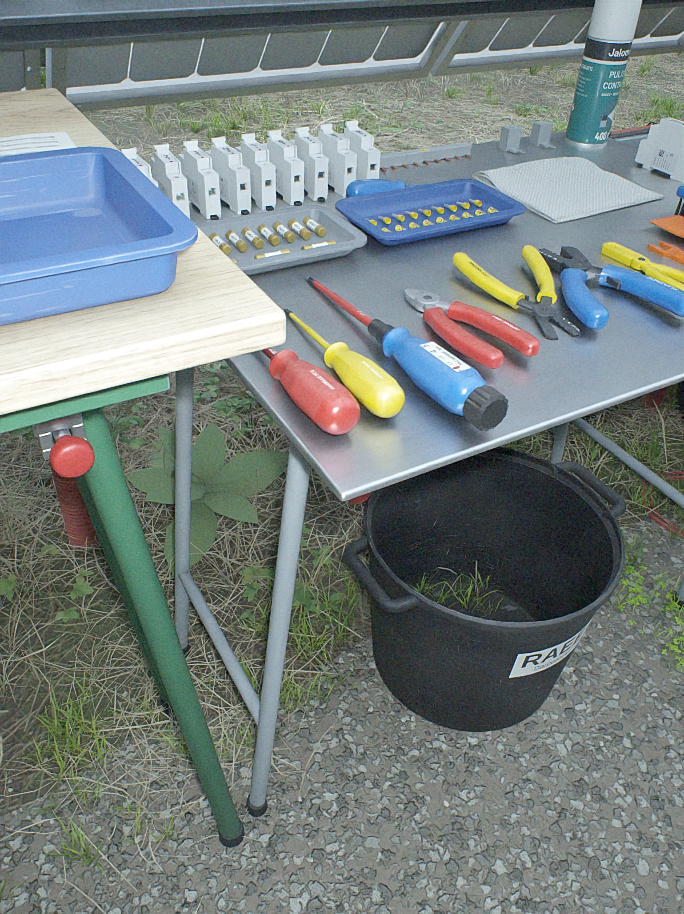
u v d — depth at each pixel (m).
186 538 1.090
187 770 1.075
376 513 1.154
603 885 0.994
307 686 1.209
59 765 1.071
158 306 0.407
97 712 1.160
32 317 0.385
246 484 1.488
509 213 0.879
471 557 1.351
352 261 0.808
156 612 0.675
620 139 1.350
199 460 1.441
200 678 1.214
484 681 1.050
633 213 0.950
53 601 1.322
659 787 1.102
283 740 1.135
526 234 0.884
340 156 0.930
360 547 1.046
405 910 0.961
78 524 1.373
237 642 1.271
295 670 1.215
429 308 0.702
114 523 0.593
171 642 0.710
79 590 1.289
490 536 1.316
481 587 1.380
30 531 1.450
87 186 0.499
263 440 1.697
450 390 0.574
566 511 1.199
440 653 1.034
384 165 1.038
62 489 1.312
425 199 0.936
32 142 0.603
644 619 1.343
